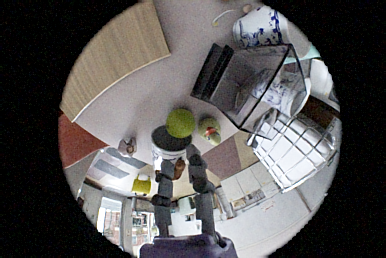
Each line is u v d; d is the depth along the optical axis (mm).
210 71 138
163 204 69
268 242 1264
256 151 1452
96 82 103
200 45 130
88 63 74
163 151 152
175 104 196
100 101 135
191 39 120
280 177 936
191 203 3488
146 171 1620
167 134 239
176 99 189
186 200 3532
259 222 2038
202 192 56
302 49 56
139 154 269
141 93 160
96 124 161
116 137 205
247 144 1673
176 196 3509
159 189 78
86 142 310
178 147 271
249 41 104
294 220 1371
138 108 177
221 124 272
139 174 1648
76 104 102
